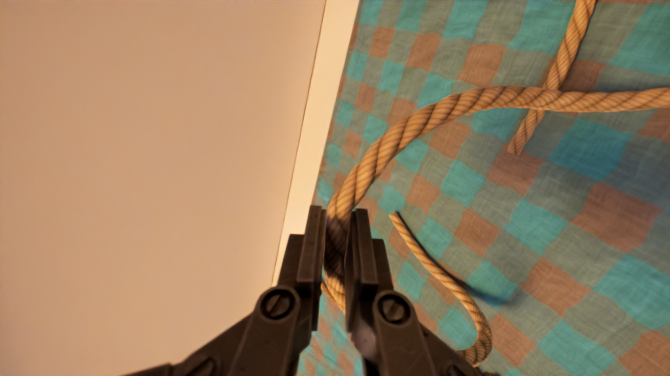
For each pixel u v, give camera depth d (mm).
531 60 188
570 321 183
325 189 411
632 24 149
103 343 445
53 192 304
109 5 256
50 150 284
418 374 58
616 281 163
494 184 214
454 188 242
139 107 310
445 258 255
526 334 205
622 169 157
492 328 225
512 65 197
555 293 188
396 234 302
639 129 150
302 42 383
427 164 262
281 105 413
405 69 274
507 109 202
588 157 168
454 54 231
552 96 123
